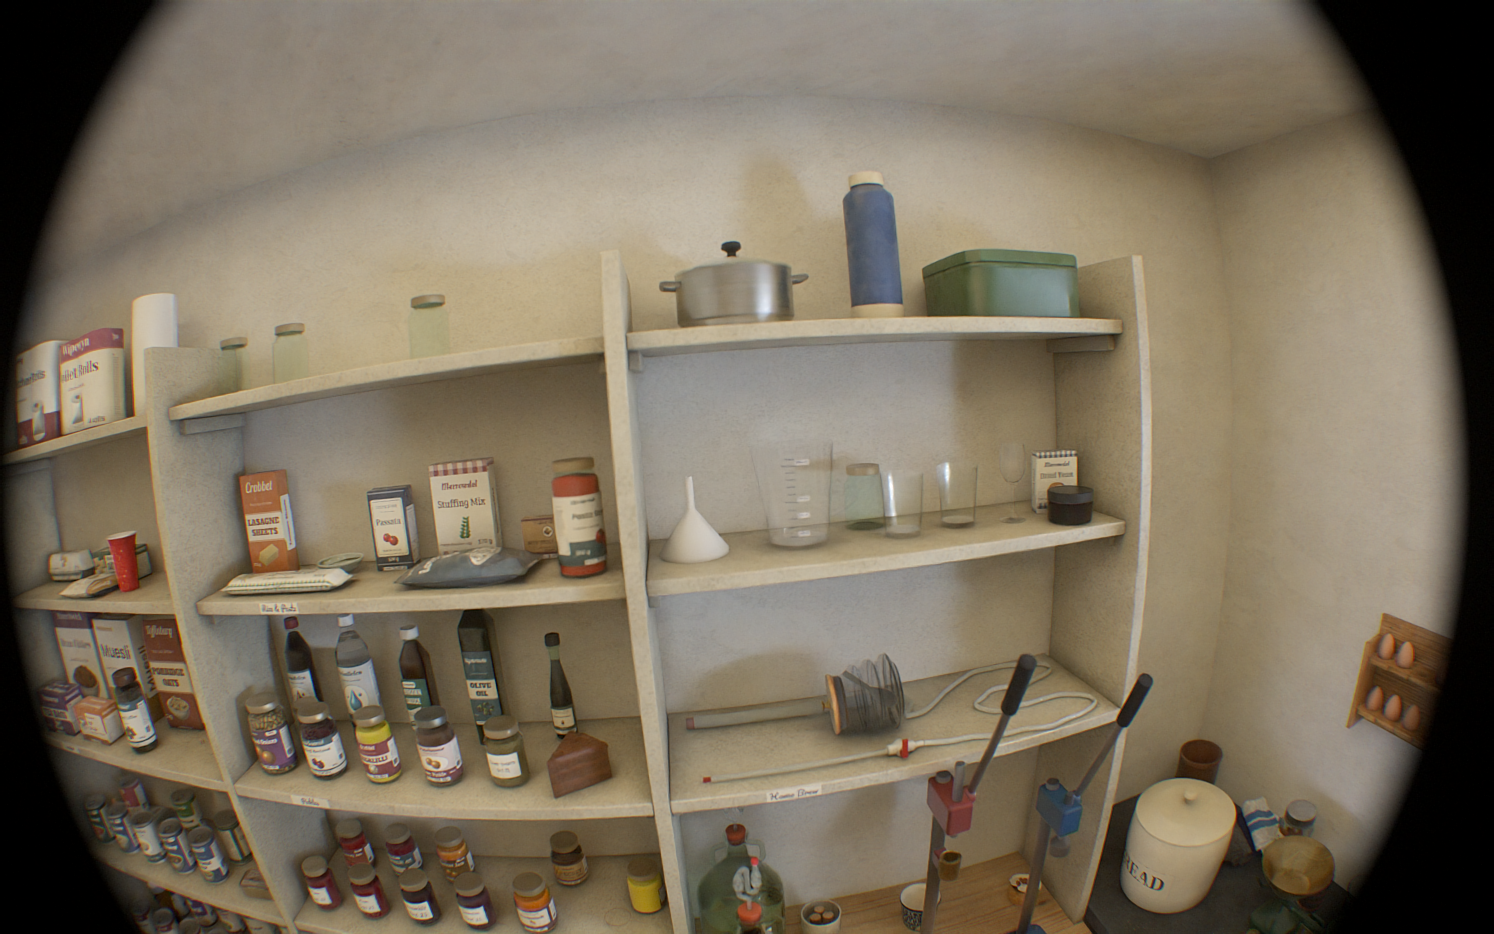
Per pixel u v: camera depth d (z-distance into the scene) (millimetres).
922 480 1208
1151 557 1294
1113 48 782
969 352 1187
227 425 966
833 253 1139
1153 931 919
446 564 926
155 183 782
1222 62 718
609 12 743
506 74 874
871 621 1232
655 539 1163
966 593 1247
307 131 862
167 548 782
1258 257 1102
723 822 1257
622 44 843
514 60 833
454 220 1060
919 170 1134
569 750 952
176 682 976
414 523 1064
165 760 855
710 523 1176
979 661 1271
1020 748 975
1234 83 776
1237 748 1230
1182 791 1065
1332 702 915
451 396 1100
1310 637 1011
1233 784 1223
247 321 1029
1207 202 1207
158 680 966
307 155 957
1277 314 1074
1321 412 972
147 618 966
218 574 923
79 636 932
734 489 1173
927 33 833
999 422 1211
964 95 1067
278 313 1037
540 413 1122
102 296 955
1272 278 1069
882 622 1235
